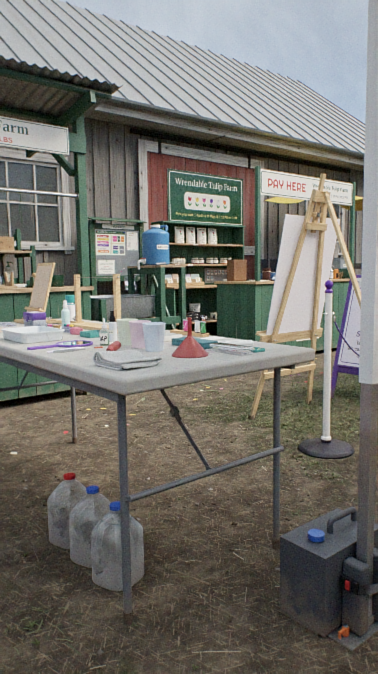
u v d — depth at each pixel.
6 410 3.908
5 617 1.541
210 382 4.803
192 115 7.059
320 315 3.757
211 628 1.481
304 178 5.874
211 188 7.929
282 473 2.612
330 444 2.911
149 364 1.455
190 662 1.353
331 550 1.441
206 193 7.876
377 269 1.349
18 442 3.155
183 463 2.768
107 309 4.513
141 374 1.352
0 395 3.898
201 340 1.828
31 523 2.123
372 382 1.379
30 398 4.278
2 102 3.984
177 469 2.685
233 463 1.687
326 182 6.127
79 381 1.532
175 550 1.900
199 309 7.379
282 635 1.448
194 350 1.611
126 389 1.300
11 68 3.491
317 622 1.439
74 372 1.501
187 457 2.854
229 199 8.179
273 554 1.864
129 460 2.824
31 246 5.650
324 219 3.445
